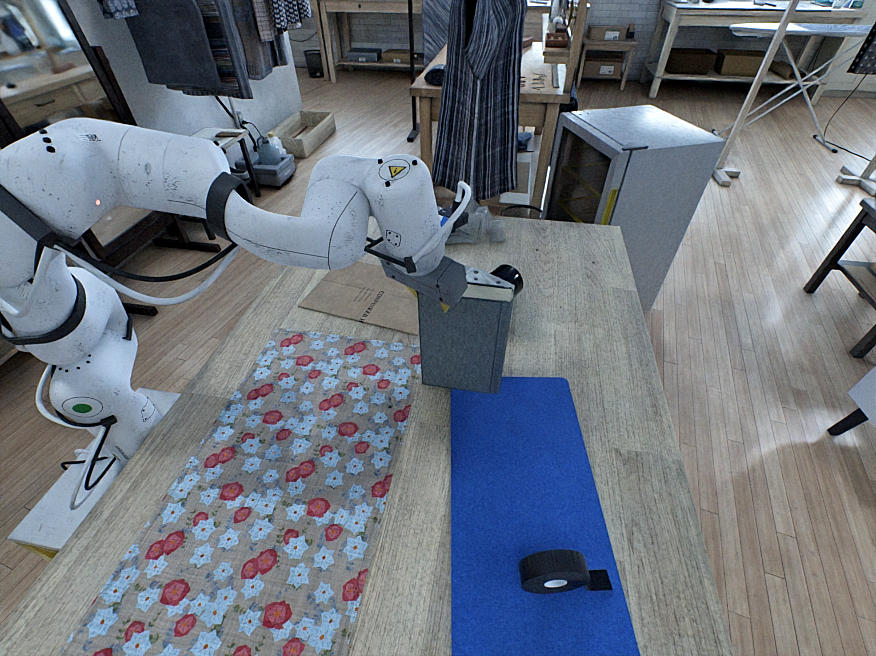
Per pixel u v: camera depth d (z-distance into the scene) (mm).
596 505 639
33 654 512
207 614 540
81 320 589
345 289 1027
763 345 2017
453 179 1796
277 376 830
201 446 717
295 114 4114
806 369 1905
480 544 599
